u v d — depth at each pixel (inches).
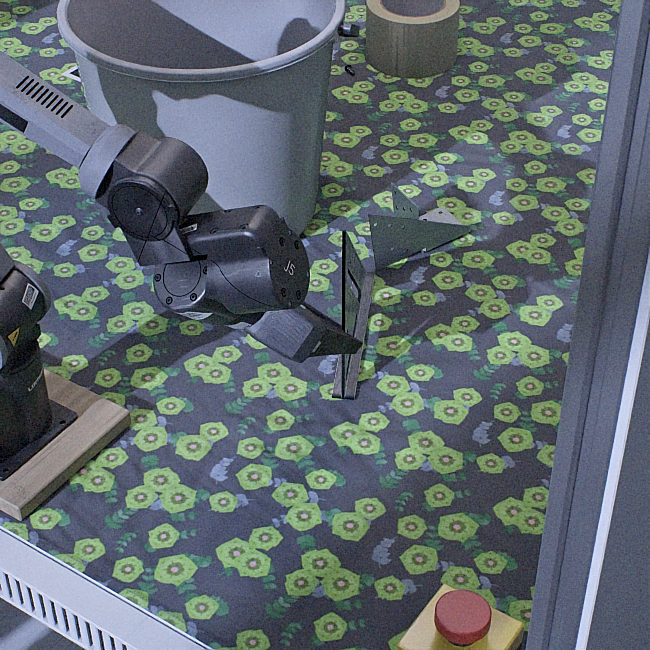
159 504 45.15
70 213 58.03
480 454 46.88
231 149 50.81
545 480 45.92
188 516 44.74
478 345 51.30
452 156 61.33
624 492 28.02
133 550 43.63
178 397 49.15
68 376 50.05
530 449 47.05
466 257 55.53
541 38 69.82
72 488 45.72
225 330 52.03
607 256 24.26
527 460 46.65
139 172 37.06
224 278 38.02
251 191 52.54
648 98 22.28
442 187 59.43
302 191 54.66
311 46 49.41
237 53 58.61
